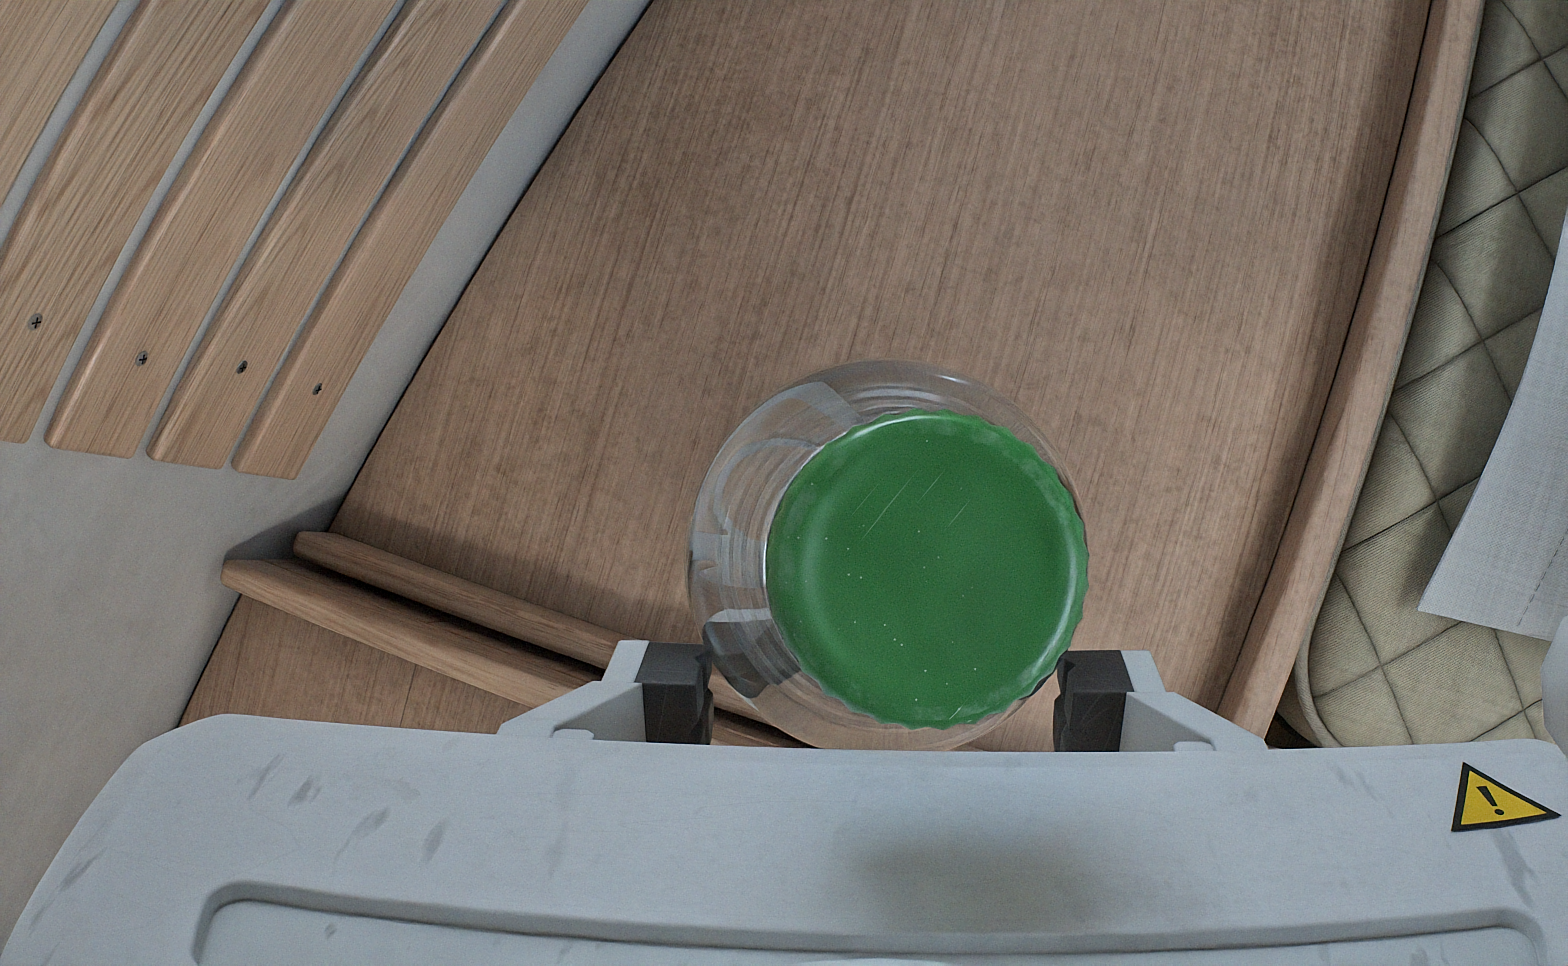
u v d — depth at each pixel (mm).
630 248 541
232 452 464
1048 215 511
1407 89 484
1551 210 461
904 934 123
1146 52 506
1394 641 469
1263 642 457
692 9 542
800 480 121
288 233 409
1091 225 507
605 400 540
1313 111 492
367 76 400
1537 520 427
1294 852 131
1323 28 492
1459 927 118
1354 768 146
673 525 532
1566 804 132
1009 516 120
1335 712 477
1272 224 494
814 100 530
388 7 384
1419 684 465
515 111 511
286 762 151
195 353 407
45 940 114
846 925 124
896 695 120
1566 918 113
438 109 455
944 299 517
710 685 490
